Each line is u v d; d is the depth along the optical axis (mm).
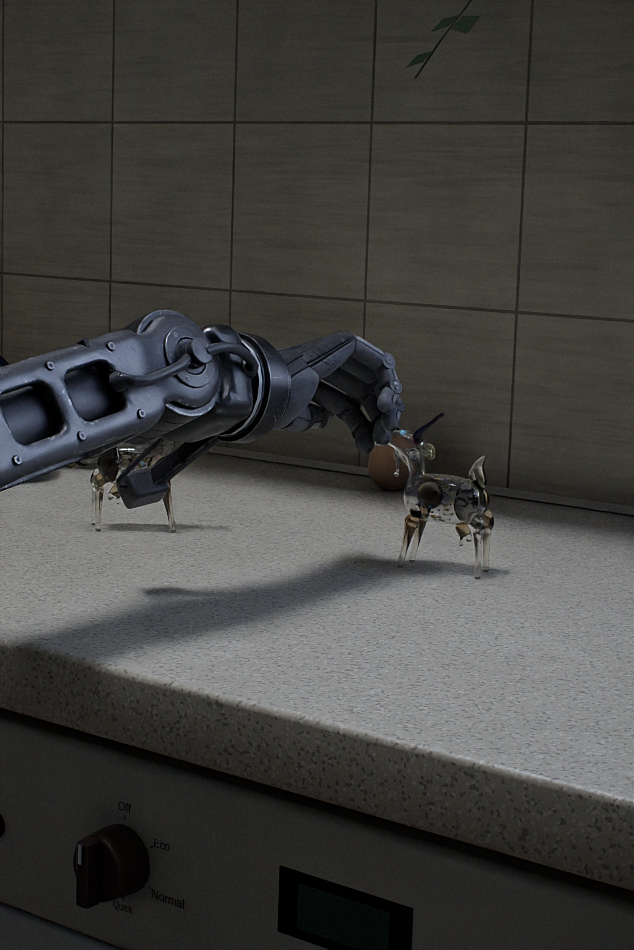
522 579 1128
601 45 1349
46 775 958
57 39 1697
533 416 1422
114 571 1112
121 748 933
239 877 880
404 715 822
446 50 1434
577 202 1376
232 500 1383
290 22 1526
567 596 1084
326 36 1505
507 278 1422
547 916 771
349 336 1086
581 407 1394
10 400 882
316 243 1535
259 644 943
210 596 1052
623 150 1348
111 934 941
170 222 1635
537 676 898
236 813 876
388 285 1494
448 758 769
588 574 1150
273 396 1014
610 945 753
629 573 1158
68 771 947
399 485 1445
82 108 1687
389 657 926
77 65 1685
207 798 887
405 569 1147
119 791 925
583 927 760
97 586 1068
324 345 1067
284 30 1531
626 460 1375
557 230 1390
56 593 1046
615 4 1339
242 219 1583
